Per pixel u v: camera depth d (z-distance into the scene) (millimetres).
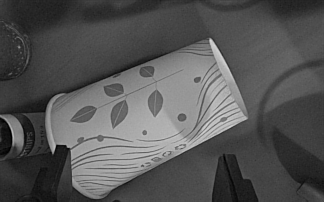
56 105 261
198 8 268
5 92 378
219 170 196
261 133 250
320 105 231
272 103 245
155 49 287
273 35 243
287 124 241
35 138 306
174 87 220
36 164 361
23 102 365
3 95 380
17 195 377
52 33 341
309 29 231
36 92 355
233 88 256
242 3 252
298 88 237
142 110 226
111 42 308
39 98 354
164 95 221
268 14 243
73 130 243
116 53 306
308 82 233
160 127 225
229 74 257
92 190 258
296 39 236
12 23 345
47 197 176
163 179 290
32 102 359
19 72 352
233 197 170
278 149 245
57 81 341
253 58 250
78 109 246
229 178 181
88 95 249
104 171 245
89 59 321
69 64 332
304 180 238
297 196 241
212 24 263
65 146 204
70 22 329
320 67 229
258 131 251
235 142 259
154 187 295
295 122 239
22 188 373
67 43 332
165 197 290
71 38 330
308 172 236
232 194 171
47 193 175
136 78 234
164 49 283
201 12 267
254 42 249
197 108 217
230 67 258
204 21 266
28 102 362
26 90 362
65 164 195
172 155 242
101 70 315
